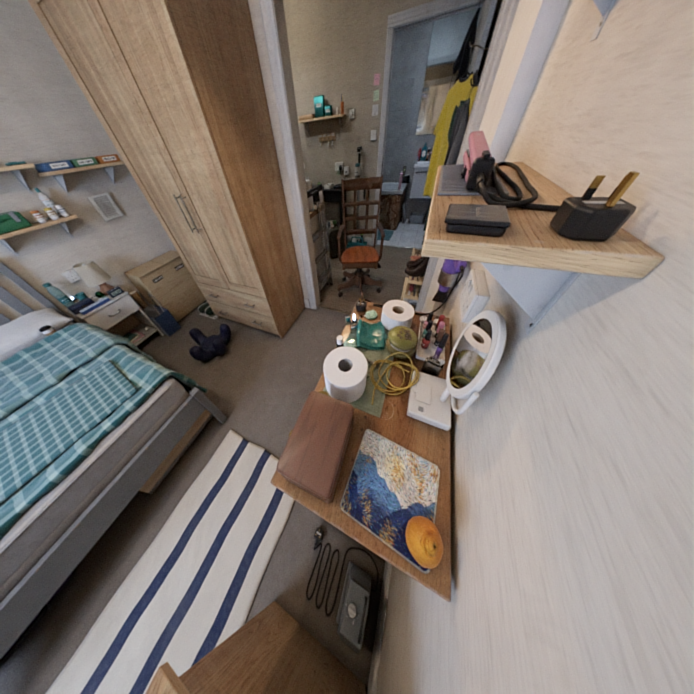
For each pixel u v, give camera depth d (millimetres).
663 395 151
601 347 204
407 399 586
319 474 393
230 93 1087
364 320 840
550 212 255
